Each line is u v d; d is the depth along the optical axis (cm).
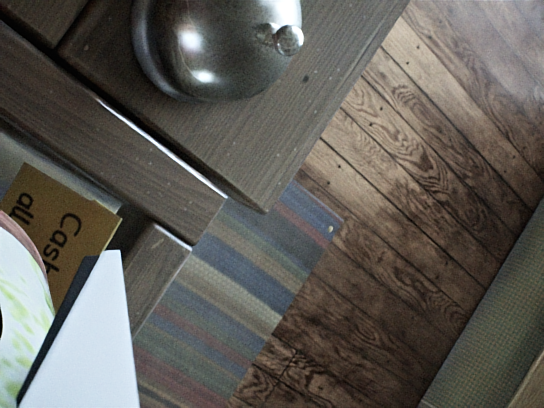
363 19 59.5
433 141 202.8
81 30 49.2
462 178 211.3
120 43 50.6
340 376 207.7
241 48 48.8
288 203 184.6
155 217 55.1
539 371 191.2
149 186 54.2
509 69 209.8
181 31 48.5
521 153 220.3
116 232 56.5
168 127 53.8
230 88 50.4
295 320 195.3
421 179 204.1
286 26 47.4
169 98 53.3
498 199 220.4
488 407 214.2
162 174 54.5
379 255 203.6
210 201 56.9
